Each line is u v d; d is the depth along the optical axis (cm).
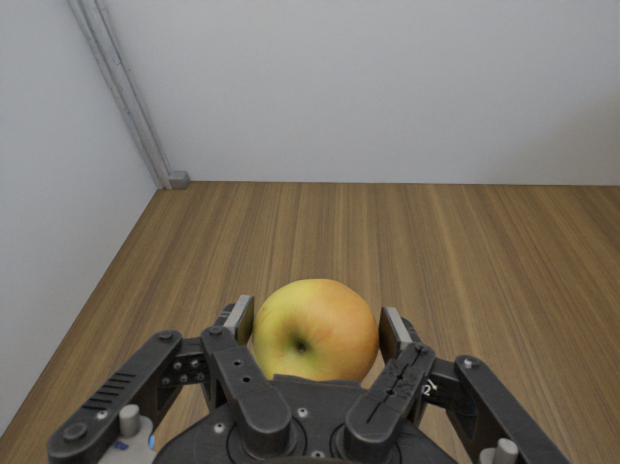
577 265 47.9
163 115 56.8
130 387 10.3
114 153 52.6
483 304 44.2
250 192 63.4
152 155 59.4
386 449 8.3
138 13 45.9
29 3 37.7
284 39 46.7
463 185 61.8
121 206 54.6
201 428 9.1
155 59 50.2
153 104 55.5
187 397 37.7
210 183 66.0
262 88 52.0
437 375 12.9
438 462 8.6
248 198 62.1
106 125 50.6
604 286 45.2
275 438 8.2
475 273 47.8
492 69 47.3
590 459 32.0
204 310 45.6
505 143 55.4
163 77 52.1
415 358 12.9
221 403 11.7
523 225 53.9
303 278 48.6
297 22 45.1
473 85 49.1
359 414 8.9
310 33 45.9
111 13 46.1
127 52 49.8
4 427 36.0
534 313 42.9
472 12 42.6
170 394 12.7
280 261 51.1
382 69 48.5
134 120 55.4
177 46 48.6
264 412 8.7
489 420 10.5
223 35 47.0
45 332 40.9
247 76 50.9
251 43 47.5
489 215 55.9
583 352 39.1
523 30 43.6
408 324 16.6
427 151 57.7
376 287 46.9
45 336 40.9
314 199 61.0
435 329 42.0
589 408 35.0
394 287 46.8
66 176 43.4
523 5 41.7
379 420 8.7
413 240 52.8
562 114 51.1
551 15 42.2
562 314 42.6
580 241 51.0
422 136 55.7
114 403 9.6
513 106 50.9
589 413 34.7
